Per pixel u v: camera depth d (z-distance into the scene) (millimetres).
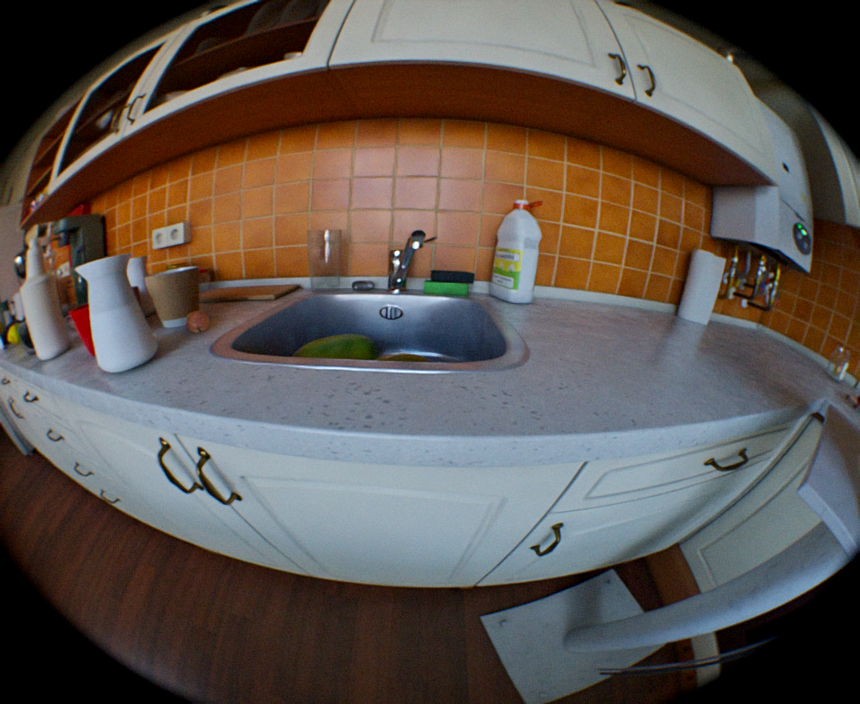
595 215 603
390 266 629
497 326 431
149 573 384
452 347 662
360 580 490
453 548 340
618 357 336
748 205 384
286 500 273
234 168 520
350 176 564
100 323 187
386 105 403
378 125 490
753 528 279
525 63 207
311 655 304
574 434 189
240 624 347
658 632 152
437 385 252
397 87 319
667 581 446
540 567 437
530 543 341
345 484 254
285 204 592
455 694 195
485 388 251
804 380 277
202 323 357
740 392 244
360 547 345
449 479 240
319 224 626
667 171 502
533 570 448
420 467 231
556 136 492
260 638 318
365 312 636
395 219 626
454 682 246
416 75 271
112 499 444
